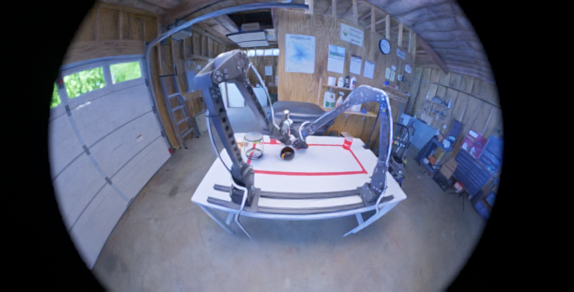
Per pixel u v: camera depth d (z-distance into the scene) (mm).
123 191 657
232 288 406
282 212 437
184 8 791
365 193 446
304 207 454
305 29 1156
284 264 641
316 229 930
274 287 452
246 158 798
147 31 683
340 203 479
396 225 699
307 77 1560
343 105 452
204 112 2951
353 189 512
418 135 2099
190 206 1054
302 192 528
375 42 1064
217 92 226
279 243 825
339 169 696
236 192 414
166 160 1687
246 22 2973
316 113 1067
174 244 602
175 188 1228
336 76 1505
